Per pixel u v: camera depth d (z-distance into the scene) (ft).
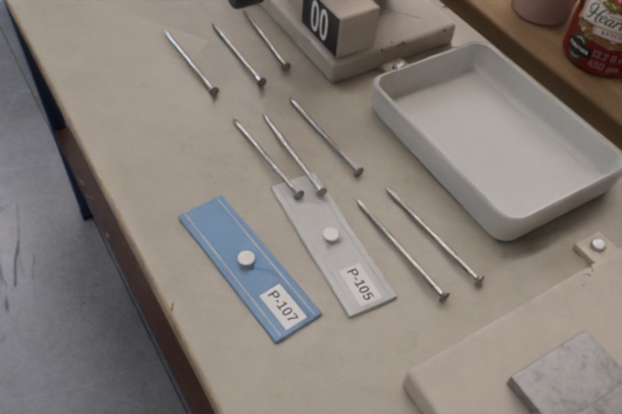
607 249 1.443
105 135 1.611
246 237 1.420
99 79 1.746
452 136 1.661
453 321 1.323
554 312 1.275
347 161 1.574
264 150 1.609
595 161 1.603
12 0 1.958
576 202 1.472
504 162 1.611
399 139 1.662
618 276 1.340
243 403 1.187
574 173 1.600
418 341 1.289
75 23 1.902
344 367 1.244
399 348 1.277
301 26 1.835
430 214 1.505
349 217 1.485
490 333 1.236
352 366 1.246
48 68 1.764
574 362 1.170
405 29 1.853
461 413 1.130
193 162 1.569
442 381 1.167
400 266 1.405
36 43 1.831
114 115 1.659
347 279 1.362
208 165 1.565
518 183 1.567
